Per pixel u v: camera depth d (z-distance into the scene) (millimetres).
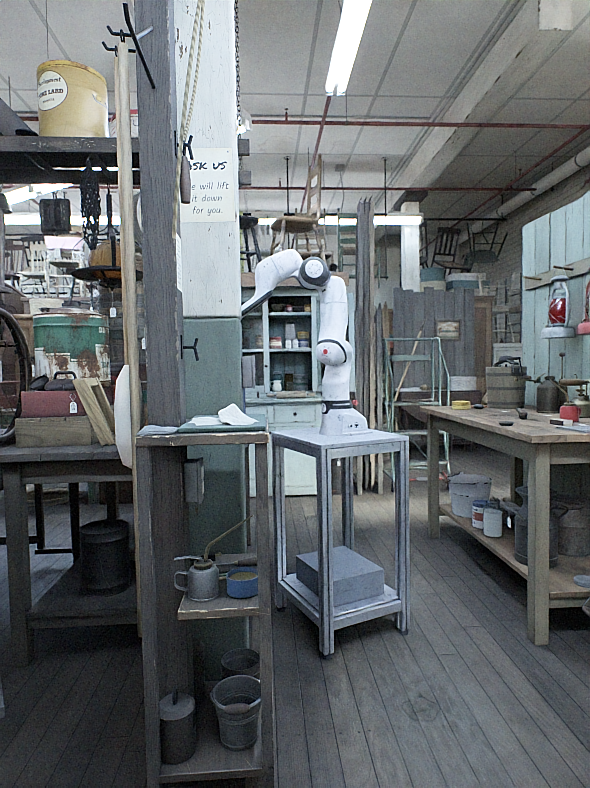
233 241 1545
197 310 1547
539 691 1632
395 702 1592
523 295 3127
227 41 1515
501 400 2860
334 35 3575
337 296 1985
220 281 1548
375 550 2891
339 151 5524
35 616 1811
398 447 1935
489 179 6457
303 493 4081
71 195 6762
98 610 1825
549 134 5204
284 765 1349
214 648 1602
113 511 2936
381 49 3745
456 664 1786
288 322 4462
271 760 1166
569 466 2693
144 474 1115
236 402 1569
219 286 1549
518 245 7127
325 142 5294
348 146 5401
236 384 1567
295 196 6969
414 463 4149
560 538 2254
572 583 1964
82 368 2082
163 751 1181
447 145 4771
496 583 2432
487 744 1410
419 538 3076
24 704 1615
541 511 1870
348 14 2398
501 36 3597
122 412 1265
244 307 1988
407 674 1734
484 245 8202
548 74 4113
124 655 1880
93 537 1907
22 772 1342
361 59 3863
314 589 2026
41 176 2667
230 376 1564
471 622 2072
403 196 6052
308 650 1891
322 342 1943
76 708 1591
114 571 1935
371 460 4215
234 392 1567
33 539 2727
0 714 1026
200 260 1541
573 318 2631
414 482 4521
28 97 4313
